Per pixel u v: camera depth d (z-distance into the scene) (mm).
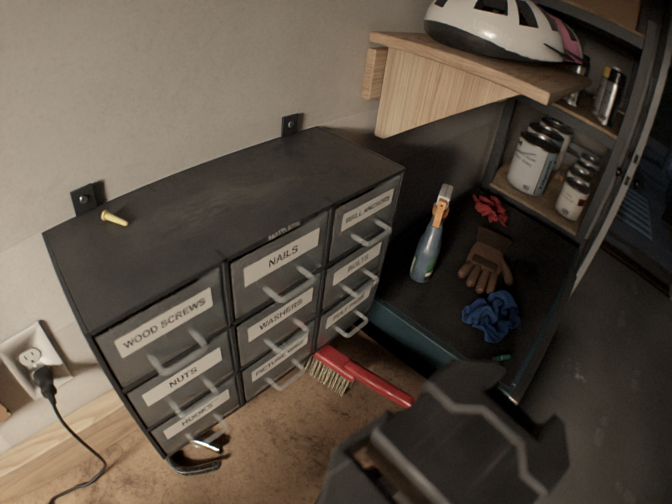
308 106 547
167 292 296
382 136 663
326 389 667
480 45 499
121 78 321
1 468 339
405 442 166
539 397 1647
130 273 302
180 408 389
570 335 1986
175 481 491
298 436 589
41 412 413
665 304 2271
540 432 165
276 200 406
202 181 424
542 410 1585
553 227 1201
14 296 326
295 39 459
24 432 394
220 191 410
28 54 229
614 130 965
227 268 339
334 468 159
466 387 186
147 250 326
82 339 434
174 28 333
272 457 553
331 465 160
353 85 594
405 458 159
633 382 1684
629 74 2010
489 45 491
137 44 313
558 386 1697
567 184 1168
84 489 434
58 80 269
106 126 337
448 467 155
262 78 459
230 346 411
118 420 500
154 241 337
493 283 846
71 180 334
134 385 314
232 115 457
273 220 379
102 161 354
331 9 470
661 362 1794
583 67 986
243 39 404
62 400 441
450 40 529
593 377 1735
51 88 267
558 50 471
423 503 156
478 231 1017
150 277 301
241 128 479
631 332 2016
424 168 955
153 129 384
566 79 592
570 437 1448
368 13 524
